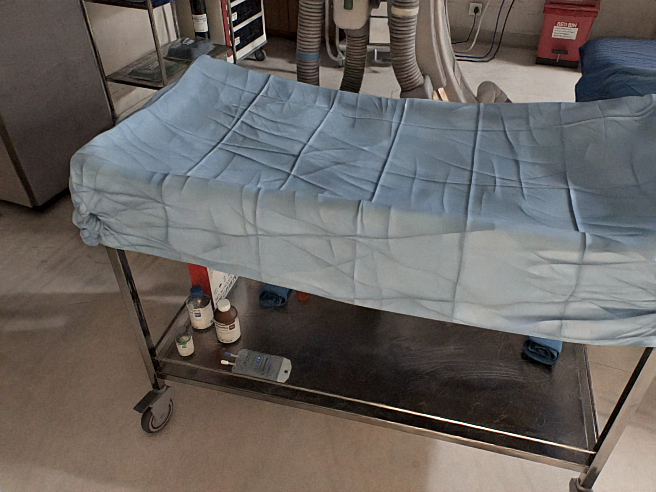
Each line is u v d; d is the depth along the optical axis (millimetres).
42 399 1928
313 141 1503
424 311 1219
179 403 1910
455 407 1590
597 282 1063
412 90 2007
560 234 1047
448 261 1114
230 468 1722
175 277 2425
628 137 1412
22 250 2576
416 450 1769
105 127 3036
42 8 2515
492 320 1188
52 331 2177
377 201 1295
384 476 1700
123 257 1430
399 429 1561
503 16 4656
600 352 2089
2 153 2595
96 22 3141
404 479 1693
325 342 1784
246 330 1826
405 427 1548
